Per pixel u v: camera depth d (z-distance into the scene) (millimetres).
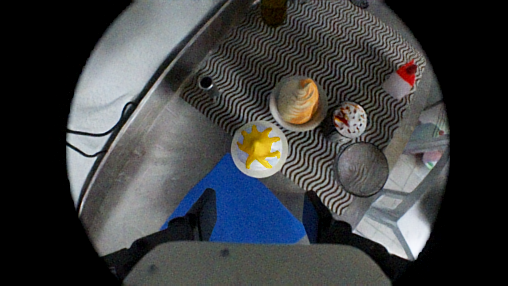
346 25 483
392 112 448
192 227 98
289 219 432
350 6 495
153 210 458
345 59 474
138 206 462
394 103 451
